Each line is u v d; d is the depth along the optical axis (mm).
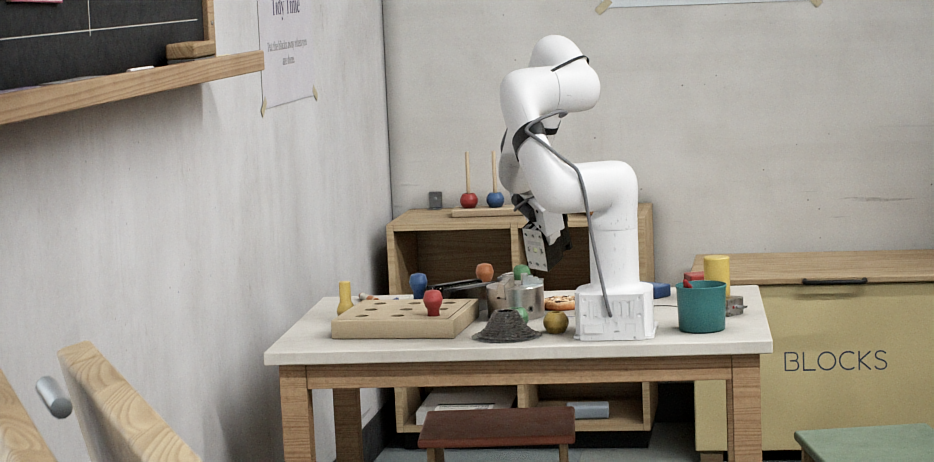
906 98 4612
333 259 4201
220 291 3355
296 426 3250
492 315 3268
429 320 3274
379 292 4667
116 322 2827
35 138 2532
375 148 4658
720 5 4647
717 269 3424
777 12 4629
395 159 4816
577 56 3334
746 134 4680
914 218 4648
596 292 3207
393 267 4542
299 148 3927
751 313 3383
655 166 4723
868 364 4288
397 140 4809
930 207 4639
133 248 2910
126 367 2866
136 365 2910
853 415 4308
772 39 4639
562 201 3165
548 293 3691
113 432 784
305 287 3951
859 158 4648
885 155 4638
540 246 3622
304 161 3966
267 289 3661
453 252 4816
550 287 4793
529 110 3223
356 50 4473
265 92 3671
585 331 3191
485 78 4755
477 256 4809
